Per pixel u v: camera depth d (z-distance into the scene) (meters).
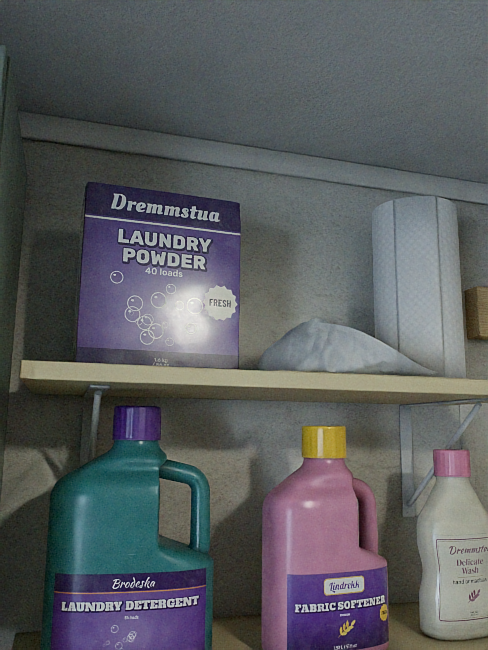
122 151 0.914
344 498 0.717
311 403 0.942
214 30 0.697
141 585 0.632
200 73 0.781
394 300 0.867
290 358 0.743
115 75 0.788
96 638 0.615
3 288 0.664
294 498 0.703
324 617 0.680
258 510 0.889
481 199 1.097
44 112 0.882
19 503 0.796
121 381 0.607
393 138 0.947
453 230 0.889
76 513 0.636
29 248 0.855
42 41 0.720
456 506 0.791
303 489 0.712
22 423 0.814
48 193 0.877
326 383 0.672
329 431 0.741
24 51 0.739
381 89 0.812
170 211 0.740
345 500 0.716
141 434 0.683
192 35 0.706
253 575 0.870
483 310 1.023
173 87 0.814
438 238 0.864
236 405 0.906
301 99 0.840
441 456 0.814
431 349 0.833
